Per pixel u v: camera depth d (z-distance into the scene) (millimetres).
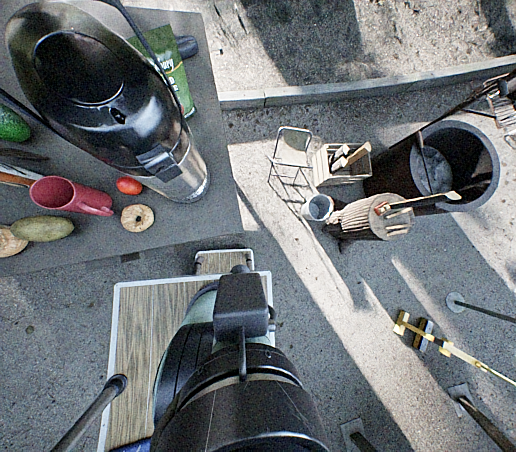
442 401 1551
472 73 1826
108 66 176
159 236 458
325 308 1481
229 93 1425
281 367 66
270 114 1579
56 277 1220
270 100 1508
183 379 202
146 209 438
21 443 1135
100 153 198
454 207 1234
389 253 1623
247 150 1513
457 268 1709
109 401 362
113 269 1271
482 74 1886
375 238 1145
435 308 1634
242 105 1496
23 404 1147
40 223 368
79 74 171
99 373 1205
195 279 441
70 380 1182
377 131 1732
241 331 76
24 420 1143
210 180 493
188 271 1345
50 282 1213
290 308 1436
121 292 413
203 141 501
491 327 1691
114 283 1264
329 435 1388
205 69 522
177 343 230
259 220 1469
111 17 496
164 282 430
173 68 370
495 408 1611
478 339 1661
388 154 1457
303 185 1561
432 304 1634
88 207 368
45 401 1160
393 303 1579
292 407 53
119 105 177
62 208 352
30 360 1166
